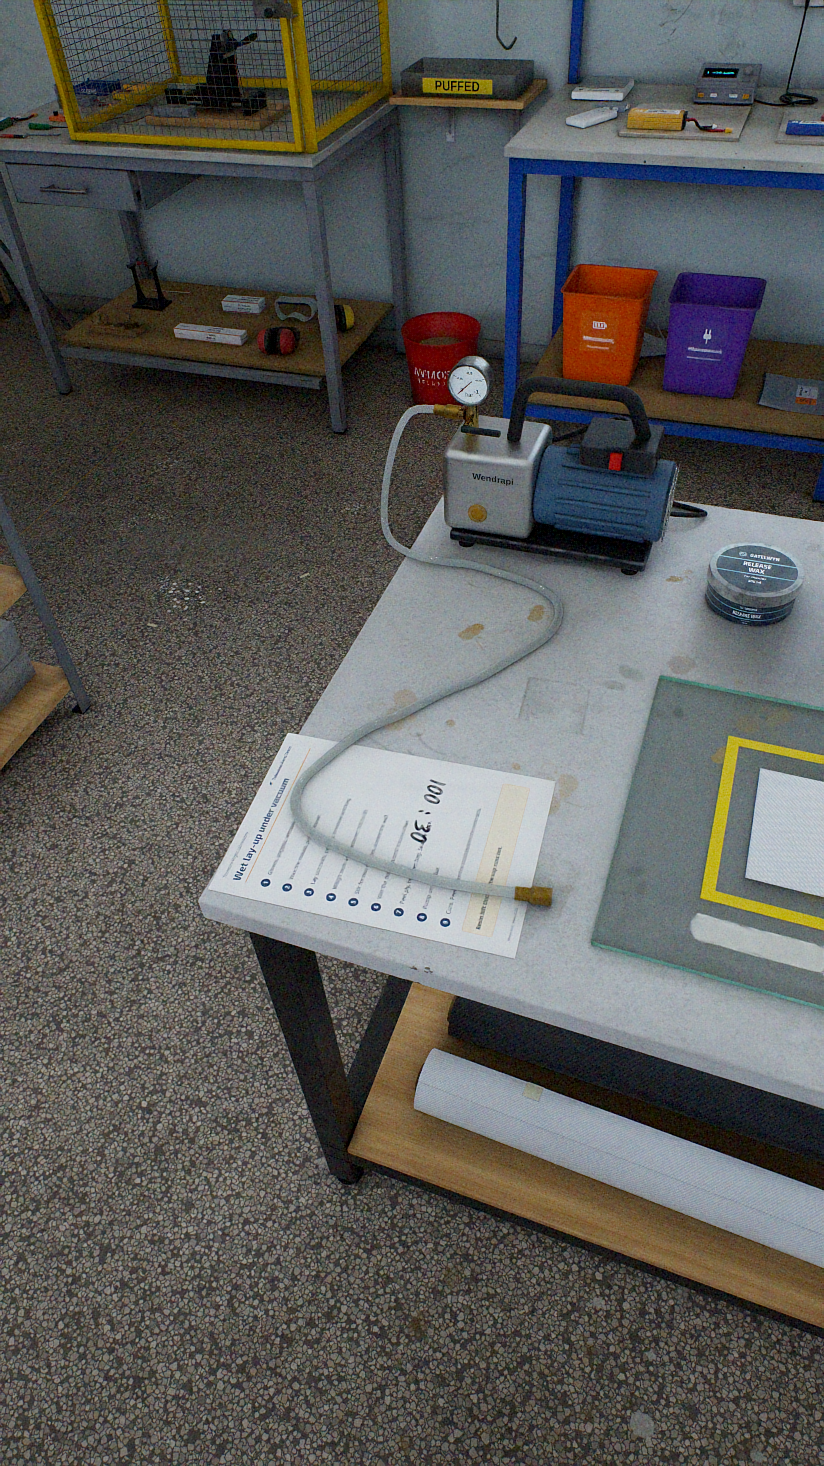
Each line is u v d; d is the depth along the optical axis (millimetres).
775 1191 1207
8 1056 1671
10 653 2118
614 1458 1237
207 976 1764
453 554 1224
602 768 954
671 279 3118
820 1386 1281
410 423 3210
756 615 1080
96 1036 1690
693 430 2740
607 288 2907
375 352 3614
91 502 2953
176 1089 1614
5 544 2811
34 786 2122
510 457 1121
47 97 3418
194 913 1863
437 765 966
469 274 3340
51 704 2158
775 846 869
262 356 3179
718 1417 1262
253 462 3078
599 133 2406
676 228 3004
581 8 2643
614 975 792
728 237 2971
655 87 2706
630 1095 1356
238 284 3684
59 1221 1474
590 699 1024
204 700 2293
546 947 813
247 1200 1483
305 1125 1561
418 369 3163
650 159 2269
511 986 789
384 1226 1447
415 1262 1410
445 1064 1348
